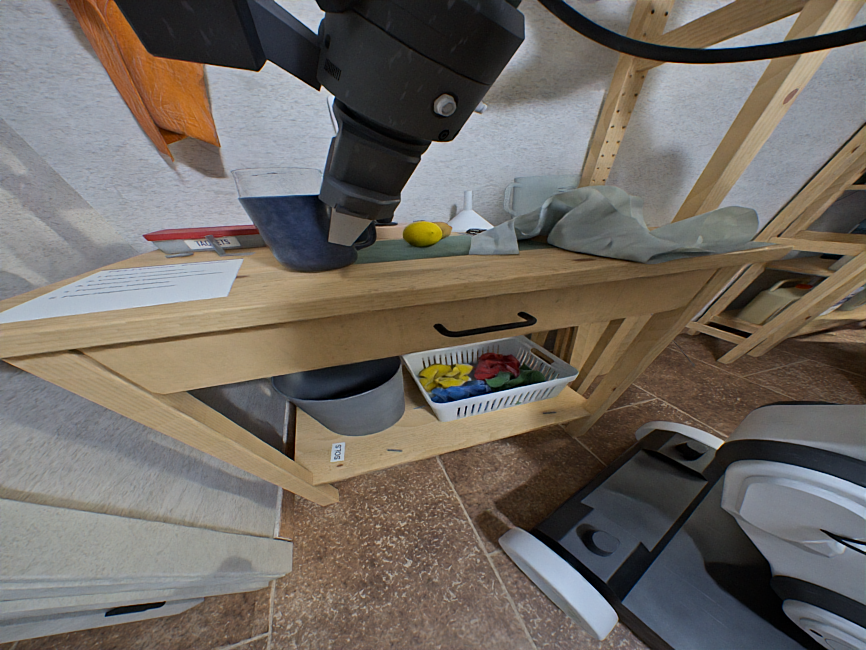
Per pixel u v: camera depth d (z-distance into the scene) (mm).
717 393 1040
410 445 670
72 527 264
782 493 271
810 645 384
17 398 274
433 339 328
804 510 265
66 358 221
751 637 392
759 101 376
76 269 393
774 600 426
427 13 116
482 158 575
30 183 378
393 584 557
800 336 1406
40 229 366
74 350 222
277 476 496
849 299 1326
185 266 350
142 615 448
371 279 270
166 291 252
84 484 299
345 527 657
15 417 267
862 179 947
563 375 763
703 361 1233
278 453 491
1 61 344
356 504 705
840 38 69
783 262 1142
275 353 278
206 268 336
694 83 577
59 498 274
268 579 548
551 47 473
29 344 188
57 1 325
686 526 523
